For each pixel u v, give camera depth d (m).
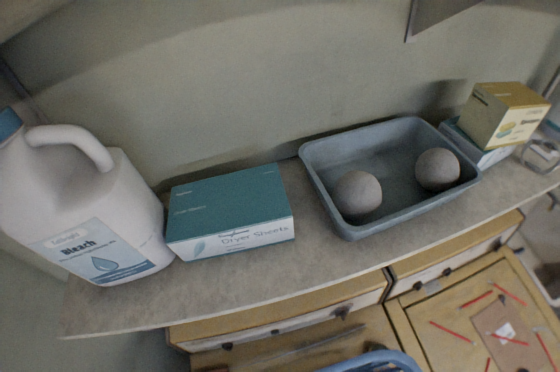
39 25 0.179
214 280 0.310
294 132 0.400
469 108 0.307
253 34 0.262
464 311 0.662
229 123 0.357
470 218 0.303
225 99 0.324
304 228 0.342
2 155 0.151
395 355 0.447
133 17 0.211
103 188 0.210
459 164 0.316
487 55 0.336
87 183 0.213
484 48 0.323
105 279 0.293
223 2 0.225
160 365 0.970
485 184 0.335
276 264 0.313
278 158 0.439
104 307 0.300
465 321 0.641
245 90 0.321
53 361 0.467
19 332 0.405
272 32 0.265
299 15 0.254
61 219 0.192
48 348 0.470
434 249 0.674
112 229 0.232
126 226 0.242
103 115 0.289
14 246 0.434
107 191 0.210
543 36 0.306
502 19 0.278
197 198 0.321
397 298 0.753
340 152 0.393
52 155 0.195
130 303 0.301
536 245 1.009
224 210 0.301
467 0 0.183
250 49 0.277
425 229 0.307
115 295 0.311
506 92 0.258
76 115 0.275
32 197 0.169
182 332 0.634
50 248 0.213
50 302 0.535
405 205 0.335
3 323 0.372
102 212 0.212
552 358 0.470
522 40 0.313
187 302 0.294
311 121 0.390
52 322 0.517
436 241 0.293
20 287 0.453
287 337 0.732
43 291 0.523
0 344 0.345
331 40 0.286
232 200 0.310
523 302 0.610
